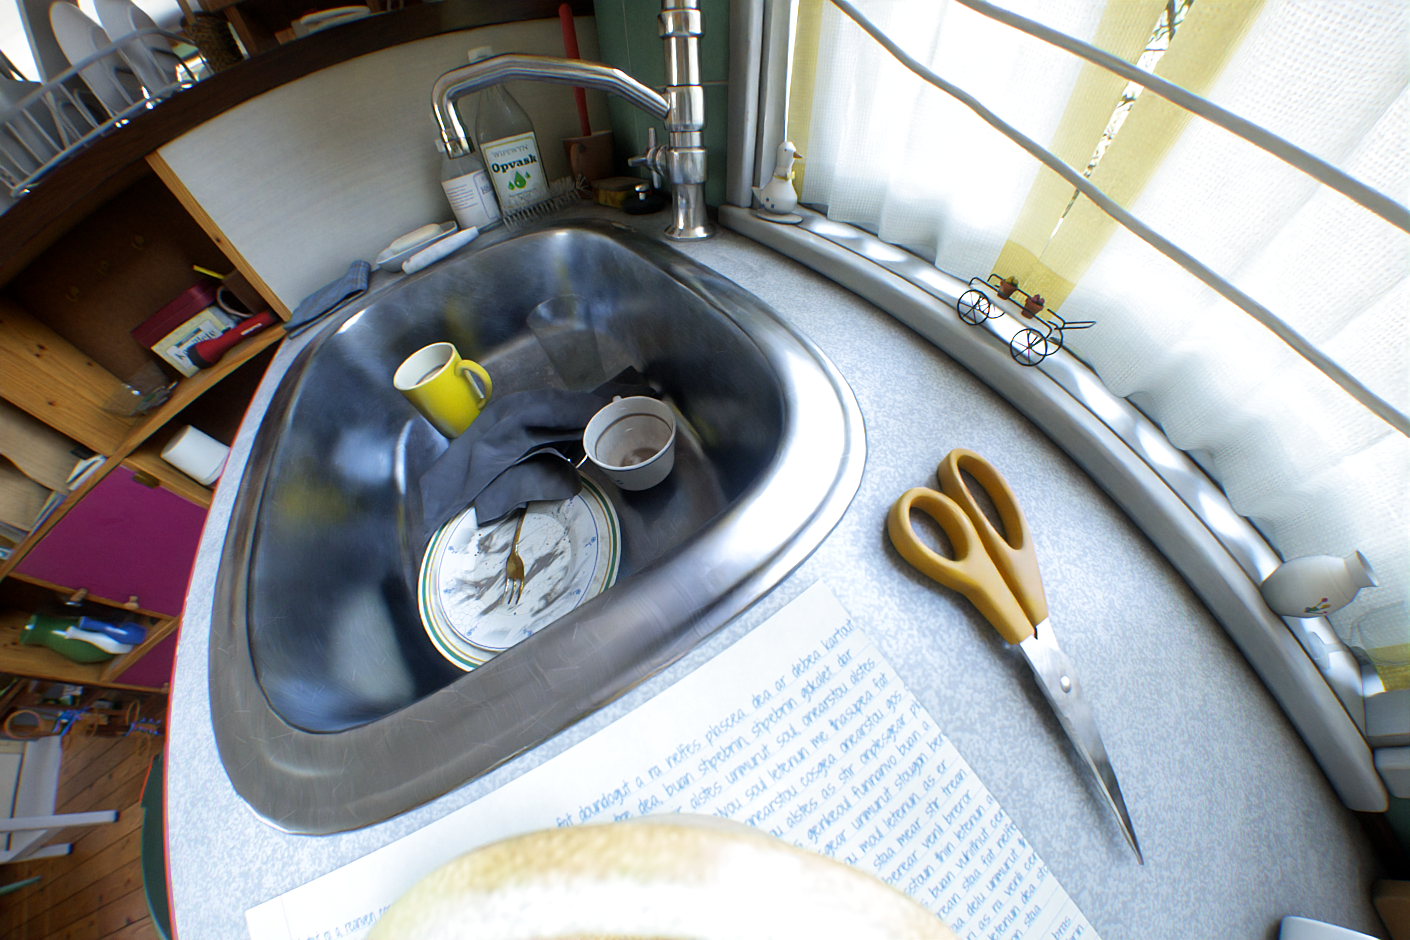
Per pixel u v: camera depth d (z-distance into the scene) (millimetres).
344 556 199
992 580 114
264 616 115
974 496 148
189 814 55
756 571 129
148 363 234
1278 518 91
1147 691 94
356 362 286
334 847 67
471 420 351
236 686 88
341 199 264
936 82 103
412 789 82
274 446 169
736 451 279
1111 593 119
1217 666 93
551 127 354
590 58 302
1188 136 60
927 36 116
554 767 92
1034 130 114
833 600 123
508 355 428
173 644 384
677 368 321
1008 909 63
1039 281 154
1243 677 87
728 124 239
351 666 151
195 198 147
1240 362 85
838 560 132
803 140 233
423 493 309
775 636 117
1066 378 167
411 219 339
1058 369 172
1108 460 139
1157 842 62
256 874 53
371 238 321
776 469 152
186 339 244
